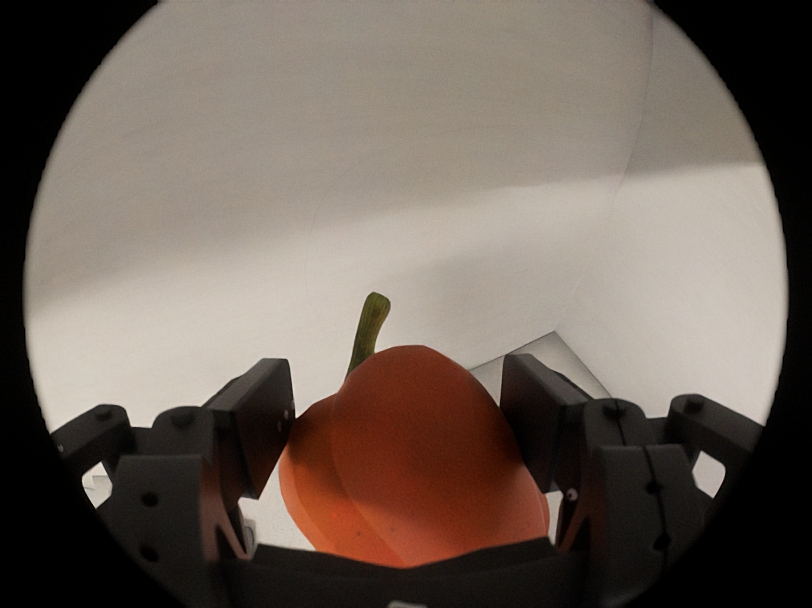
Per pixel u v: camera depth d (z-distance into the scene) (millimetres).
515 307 435
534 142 266
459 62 190
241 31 122
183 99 131
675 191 302
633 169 349
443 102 207
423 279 315
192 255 194
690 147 259
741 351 242
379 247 267
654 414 388
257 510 309
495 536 61
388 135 208
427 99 201
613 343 449
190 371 252
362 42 158
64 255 132
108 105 102
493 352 493
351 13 142
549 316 512
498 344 483
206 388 273
